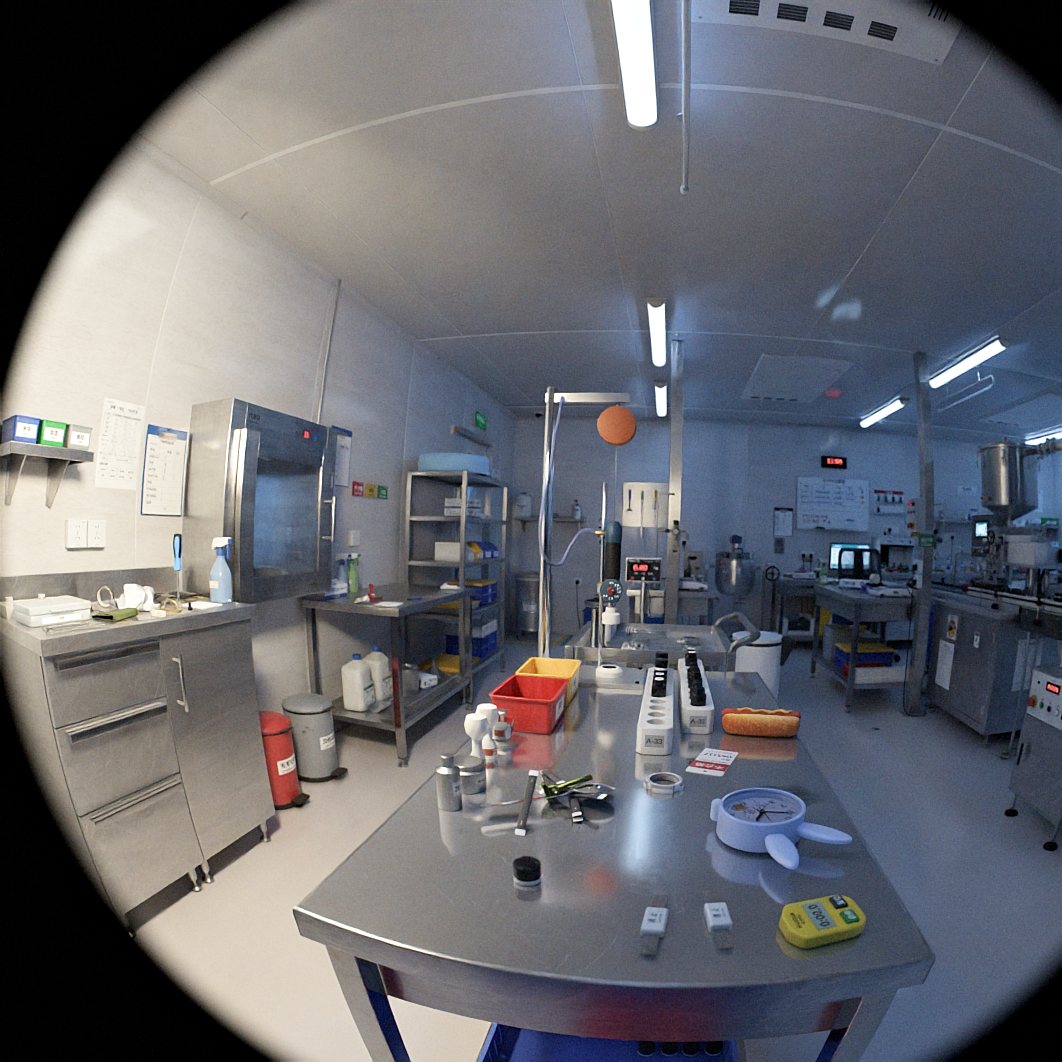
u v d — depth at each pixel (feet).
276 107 3.656
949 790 6.965
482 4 2.866
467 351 13.166
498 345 12.770
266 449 6.070
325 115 4.050
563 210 6.750
